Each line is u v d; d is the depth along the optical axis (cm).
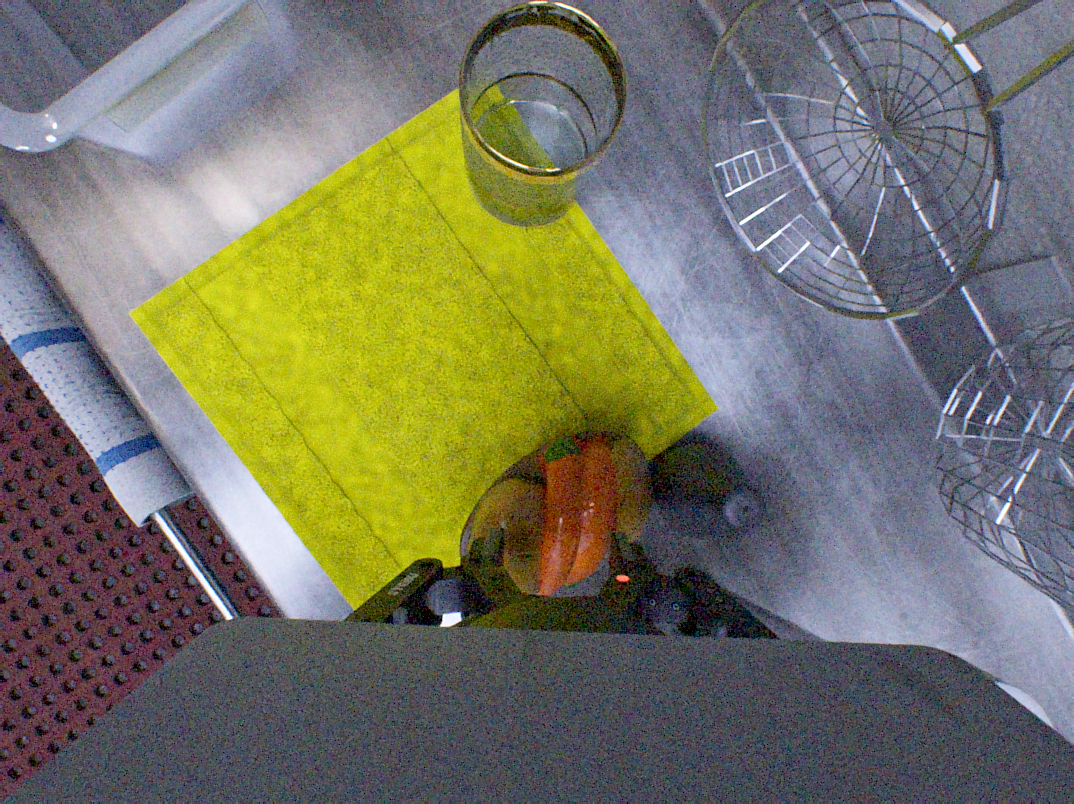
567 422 35.0
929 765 5.0
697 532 31.9
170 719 5.4
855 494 37.5
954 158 29.3
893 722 5.6
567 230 34.9
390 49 34.0
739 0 33.6
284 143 33.5
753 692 6.0
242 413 33.1
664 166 35.8
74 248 32.4
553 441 31.9
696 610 21.5
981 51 25.5
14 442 114.0
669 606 21.7
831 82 31.3
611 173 35.5
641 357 35.5
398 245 33.8
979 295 31.7
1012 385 32.2
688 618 21.5
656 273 35.9
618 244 35.6
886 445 37.7
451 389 34.3
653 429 35.6
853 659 6.7
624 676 6.2
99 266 32.5
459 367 34.3
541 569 28.9
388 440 34.0
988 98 17.8
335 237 33.4
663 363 35.6
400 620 18.2
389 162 33.7
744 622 18.1
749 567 36.9
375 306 33.8
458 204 34.2
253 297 33.1
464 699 5.8
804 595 37.3
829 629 37.5
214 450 33.4
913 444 37.9
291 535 33.9
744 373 36.6
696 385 35.9
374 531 34.0
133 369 32.8
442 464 34.3
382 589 19.9
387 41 34.0
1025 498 26.5
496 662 6.5
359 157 33.5
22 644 114.8
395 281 33.9
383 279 33.8
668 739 5.3
